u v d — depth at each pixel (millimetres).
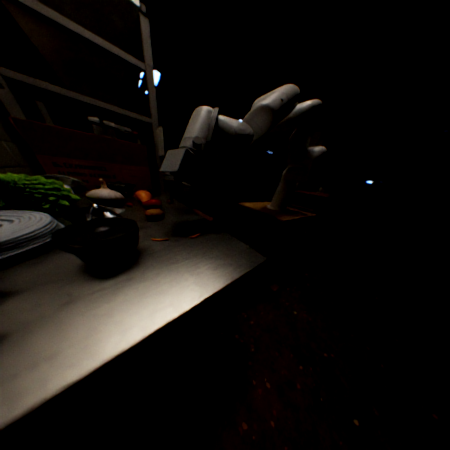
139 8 806
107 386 310
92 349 104
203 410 411
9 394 81
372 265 1384
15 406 77
